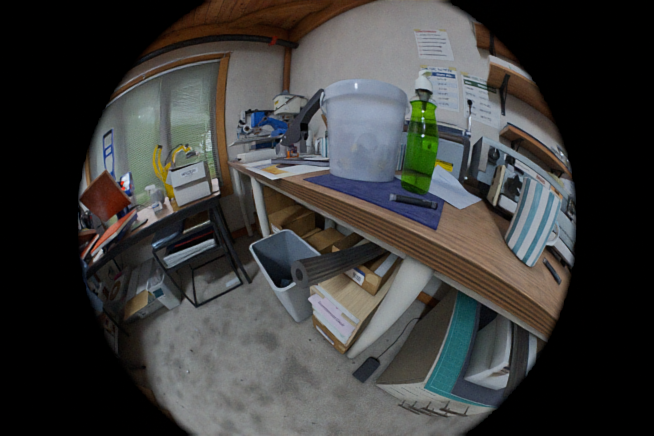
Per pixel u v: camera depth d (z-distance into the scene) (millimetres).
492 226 134
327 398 375
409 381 221
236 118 1046
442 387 118
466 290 132
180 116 613
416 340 484
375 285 384
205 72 517
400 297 216
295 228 1165
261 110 1107
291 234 854
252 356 550
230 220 1466
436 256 113
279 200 1314
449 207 186
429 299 824
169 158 744
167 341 345
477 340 181
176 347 357
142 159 459
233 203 1425
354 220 184
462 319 289
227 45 426
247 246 1461
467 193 303
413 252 133
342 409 308
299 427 188
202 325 618
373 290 398
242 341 622
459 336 241
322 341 701
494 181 181
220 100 813
